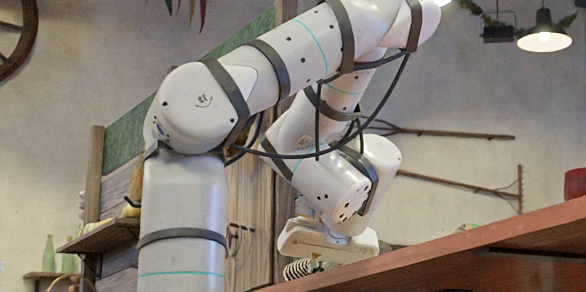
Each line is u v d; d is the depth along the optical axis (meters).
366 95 8.404
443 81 8.895
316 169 2.029
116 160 5.252
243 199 3.815
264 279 3.597
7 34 6.872
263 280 3.602
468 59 9.097
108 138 5.398
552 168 9.391
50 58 6.997
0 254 6.547
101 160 5.412
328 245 2.222
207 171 1.690
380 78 8.521
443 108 8.824
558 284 2.010
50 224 6.761
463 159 8.826
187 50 7.577
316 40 1.738
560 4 9.900
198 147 1.656
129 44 7.335
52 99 6.944
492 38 6.964
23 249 6.633
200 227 1.642
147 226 1.640
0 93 6.760
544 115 9.483
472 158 8.885
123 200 5.090
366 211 2.139
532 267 1.779
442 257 1.631
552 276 1.898
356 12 1.781
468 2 9.108
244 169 3.841
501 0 9.475
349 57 1.781
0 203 6.612
